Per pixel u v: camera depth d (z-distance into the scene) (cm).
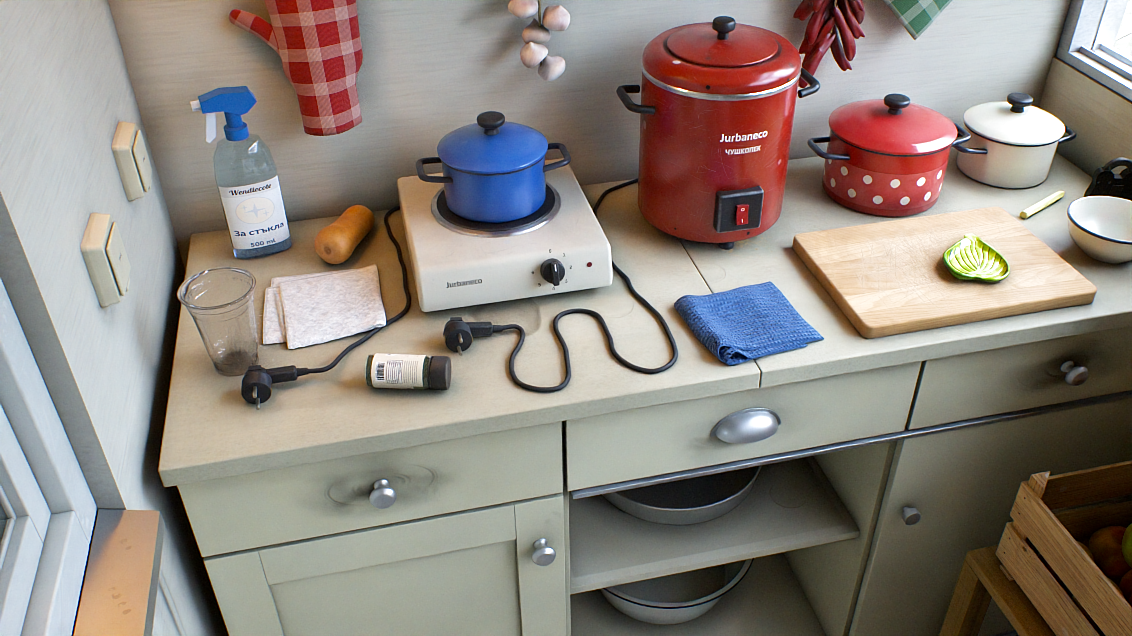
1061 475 145.5
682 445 137.9
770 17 161.3
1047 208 162.8
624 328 137.6
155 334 135.9
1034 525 143.1
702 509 164.0
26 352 94.2
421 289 137.1
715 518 168.0
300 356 133.4
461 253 139.4
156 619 115.5
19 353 92.3
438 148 144.0
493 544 141.9
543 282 140.5
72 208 106.5
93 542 104.9
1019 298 138.5
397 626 147.4
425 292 137.3
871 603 171.6
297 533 130.7
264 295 145.2
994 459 156.1
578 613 191.0
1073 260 150.1
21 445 95.1
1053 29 175.2
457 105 157.7
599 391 126.8
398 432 121.4
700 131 140.4
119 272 111.7
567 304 142.4
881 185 157.8
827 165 165.3
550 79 151.7
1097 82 169.2
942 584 173.3
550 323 138.8
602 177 171.4
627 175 172.3
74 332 100.9
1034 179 167.3
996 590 149.9
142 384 124.9
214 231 160.0
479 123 141.5
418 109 156.5
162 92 145.9
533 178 143.0
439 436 123.3
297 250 155.1
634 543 163.8
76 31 118.5
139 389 123.1
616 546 163.3
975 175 169.8
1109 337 145.6
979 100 180.3
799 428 141.5
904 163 155.0
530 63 148.9
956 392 144.8
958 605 161.1
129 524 108.2
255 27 140.6
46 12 107.6
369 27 147.4
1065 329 138.6
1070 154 177.8
